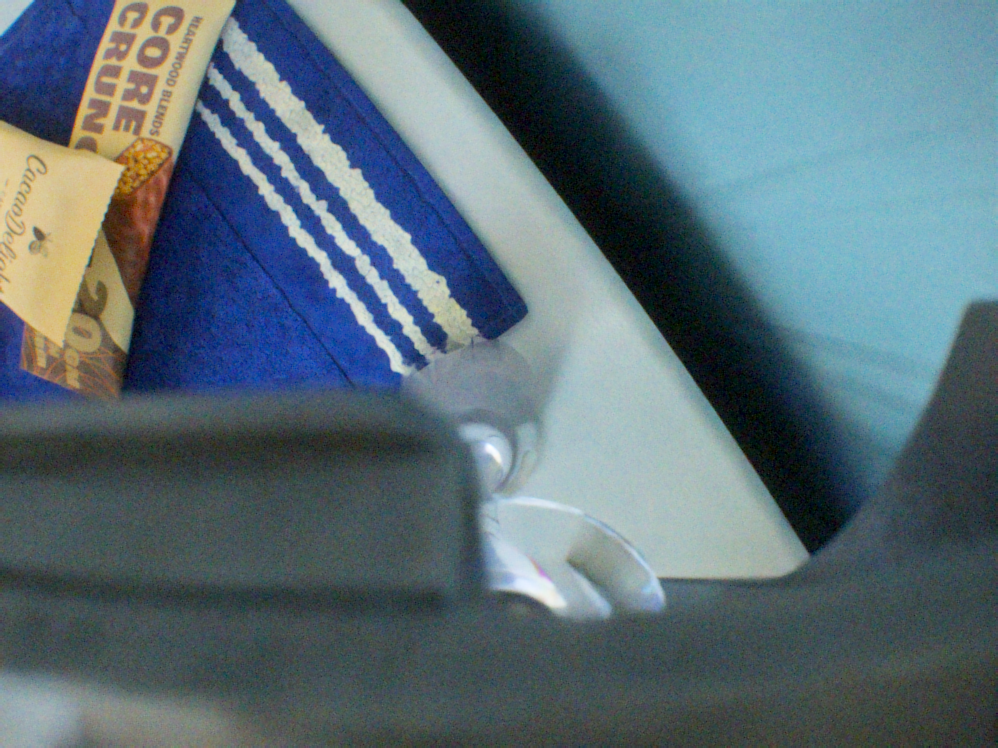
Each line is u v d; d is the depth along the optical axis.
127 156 0.234
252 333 0.265
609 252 0.628
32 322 0.227
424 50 0.251
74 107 0.247
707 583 0.097
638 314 0.272
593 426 0.277
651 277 0.535
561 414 0.276
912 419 0.239
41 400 0.269
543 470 0.280
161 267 0.260
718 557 0.288
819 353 0.296
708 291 0.407
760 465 0.654
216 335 0.265
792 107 0.177
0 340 0.264
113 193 0.220
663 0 0.197
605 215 0.528
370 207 0.257
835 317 0.252
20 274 0.220
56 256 0.223
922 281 0.173
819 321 0.271
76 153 0.219
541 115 0.474
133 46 0.227
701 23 0.187
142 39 0.227
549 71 0.374
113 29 0.228
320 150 0.253
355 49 0.249
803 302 0.274
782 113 0.185
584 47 0.294
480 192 0.260
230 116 0.250
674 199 0.342
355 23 0.247
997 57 0.094
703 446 0.279
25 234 0.217
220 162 0.253
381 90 0.253
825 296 0.248
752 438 0.599
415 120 0.255
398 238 0.259
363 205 0.257
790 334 0.318
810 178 0.197
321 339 0.266
